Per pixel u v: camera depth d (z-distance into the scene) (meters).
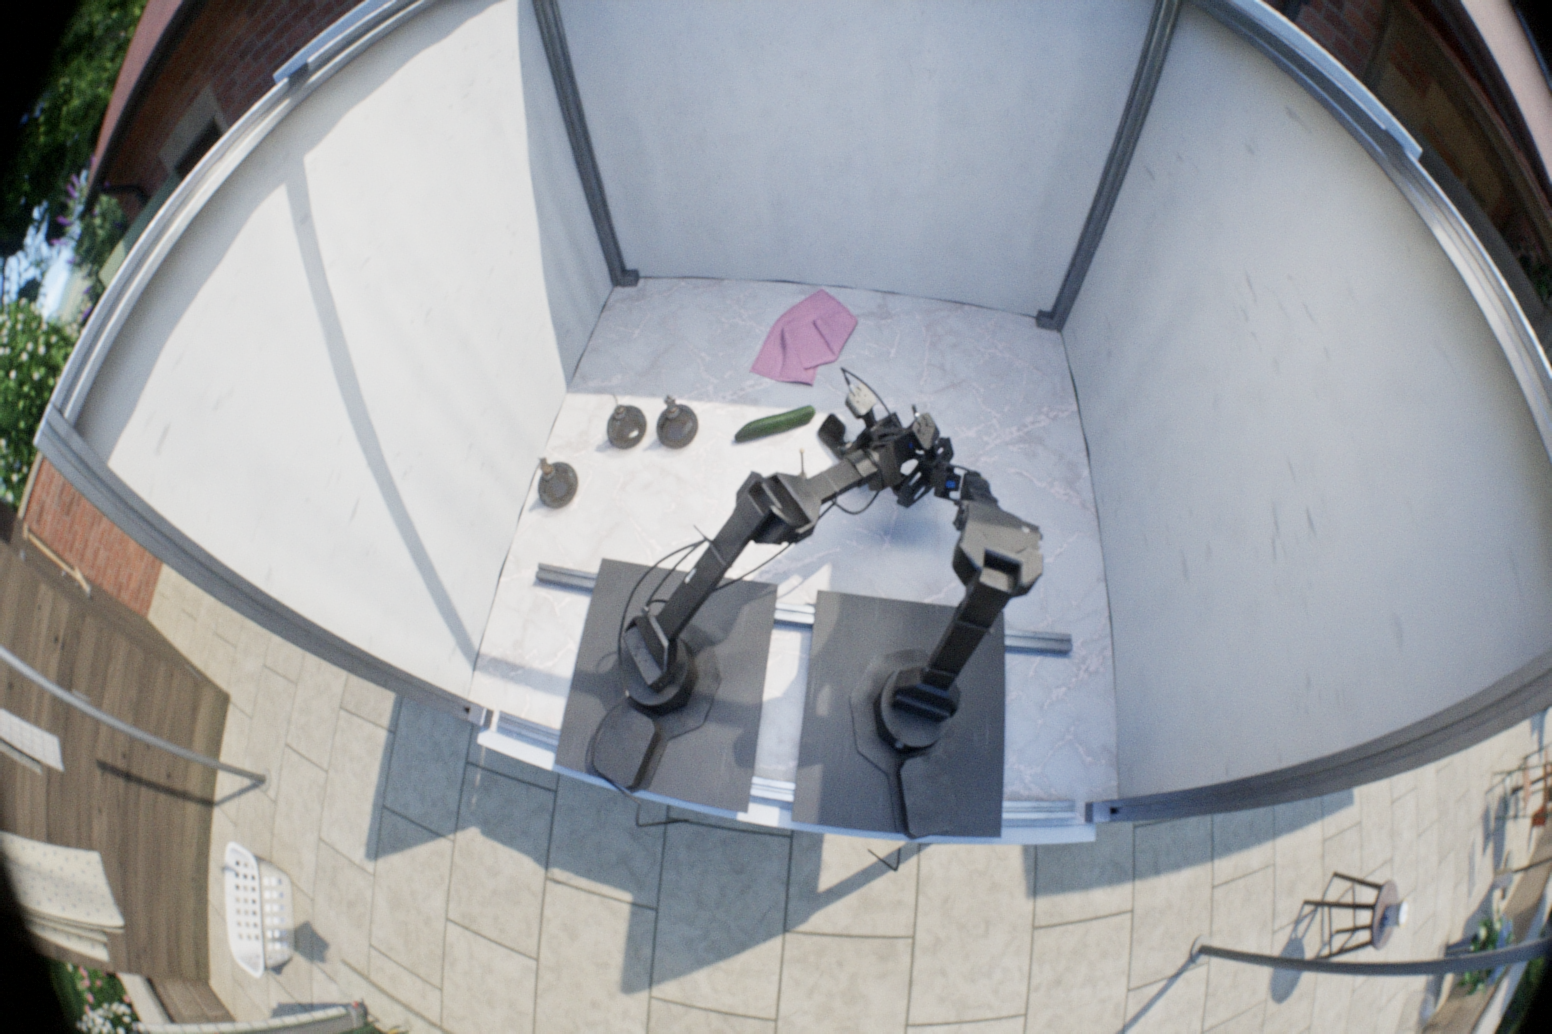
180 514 0.277
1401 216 0.211
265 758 1.549
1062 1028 1.195
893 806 0.774
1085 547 1.011
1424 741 0.179
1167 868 1.404
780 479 0.763
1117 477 0.966
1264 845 1.352
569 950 1.381
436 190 0.645
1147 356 0.851
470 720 0.842
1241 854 1.361
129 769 0.761
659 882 1.509
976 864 1.506
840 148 1.029
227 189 0.259
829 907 1.470
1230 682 0.541
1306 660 0.397
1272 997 1.015
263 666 1.765
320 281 0.456
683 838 1.576
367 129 0.455
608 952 1.388
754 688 0.876
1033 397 1.189
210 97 0.888
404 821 1.530
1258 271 0.499
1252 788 0.424
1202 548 0.658
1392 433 0.276
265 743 1.583
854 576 1.000
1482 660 0.131
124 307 0.146
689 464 1.121
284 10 0.802
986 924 1.409
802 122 0.986
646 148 1.066
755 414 1.175
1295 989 0.987
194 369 0.277
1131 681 0.822
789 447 1.133
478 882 1.460
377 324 0.589
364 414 0.592
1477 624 0.144
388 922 1.327
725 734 0.842
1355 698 0.305
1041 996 1.266
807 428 1.154
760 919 1.456
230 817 1.358
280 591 0.445
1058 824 0.777
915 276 1.290
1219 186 0.560
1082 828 0.771
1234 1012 1.045
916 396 1.190
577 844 1.553
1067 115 0.834
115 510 0.167
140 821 0.743
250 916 1.072
